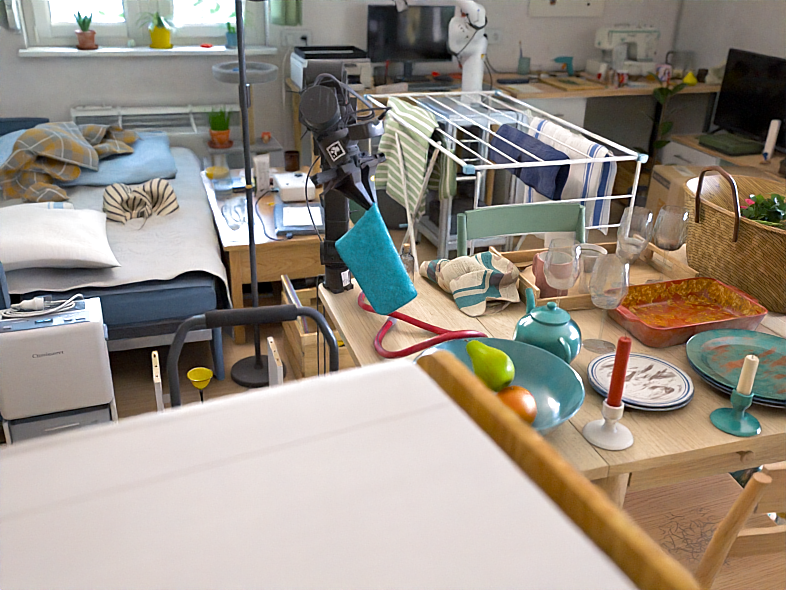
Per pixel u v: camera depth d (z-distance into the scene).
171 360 1.152
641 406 1.347
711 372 1.426
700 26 4.671
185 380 2.778
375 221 1.307
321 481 0.604
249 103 2.405
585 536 0.603
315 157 3.913
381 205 4.189
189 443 0.643
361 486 0.600
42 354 2.106
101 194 3.256
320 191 3.439
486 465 0.629
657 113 4.976
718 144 4.065
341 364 2.707
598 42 4.551
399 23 4.159
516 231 2.123
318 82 1.278
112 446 0.637
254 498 0.584
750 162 3.917
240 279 2.915
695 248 1.880
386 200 4.164
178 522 0.559
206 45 4.053
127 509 0.569
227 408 0.691
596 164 2.300
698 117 4.769
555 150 2.248
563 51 4.698
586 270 1.898
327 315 3.014
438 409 0.700
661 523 1.517
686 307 1.740
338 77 1.298
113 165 3.416
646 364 1.475
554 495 0.633
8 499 0.576
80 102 3.980
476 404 0.727
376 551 0.538
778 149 4.199
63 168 3.261
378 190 4.163
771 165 3.875
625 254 1.936
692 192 1.849
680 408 1.375
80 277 2.502
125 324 2.496
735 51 4.226
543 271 1.723
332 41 4.243
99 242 2.512
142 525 0.555
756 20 4.254
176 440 0.647
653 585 0.539
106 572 0.514
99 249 2.470
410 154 2.637
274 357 2.396
